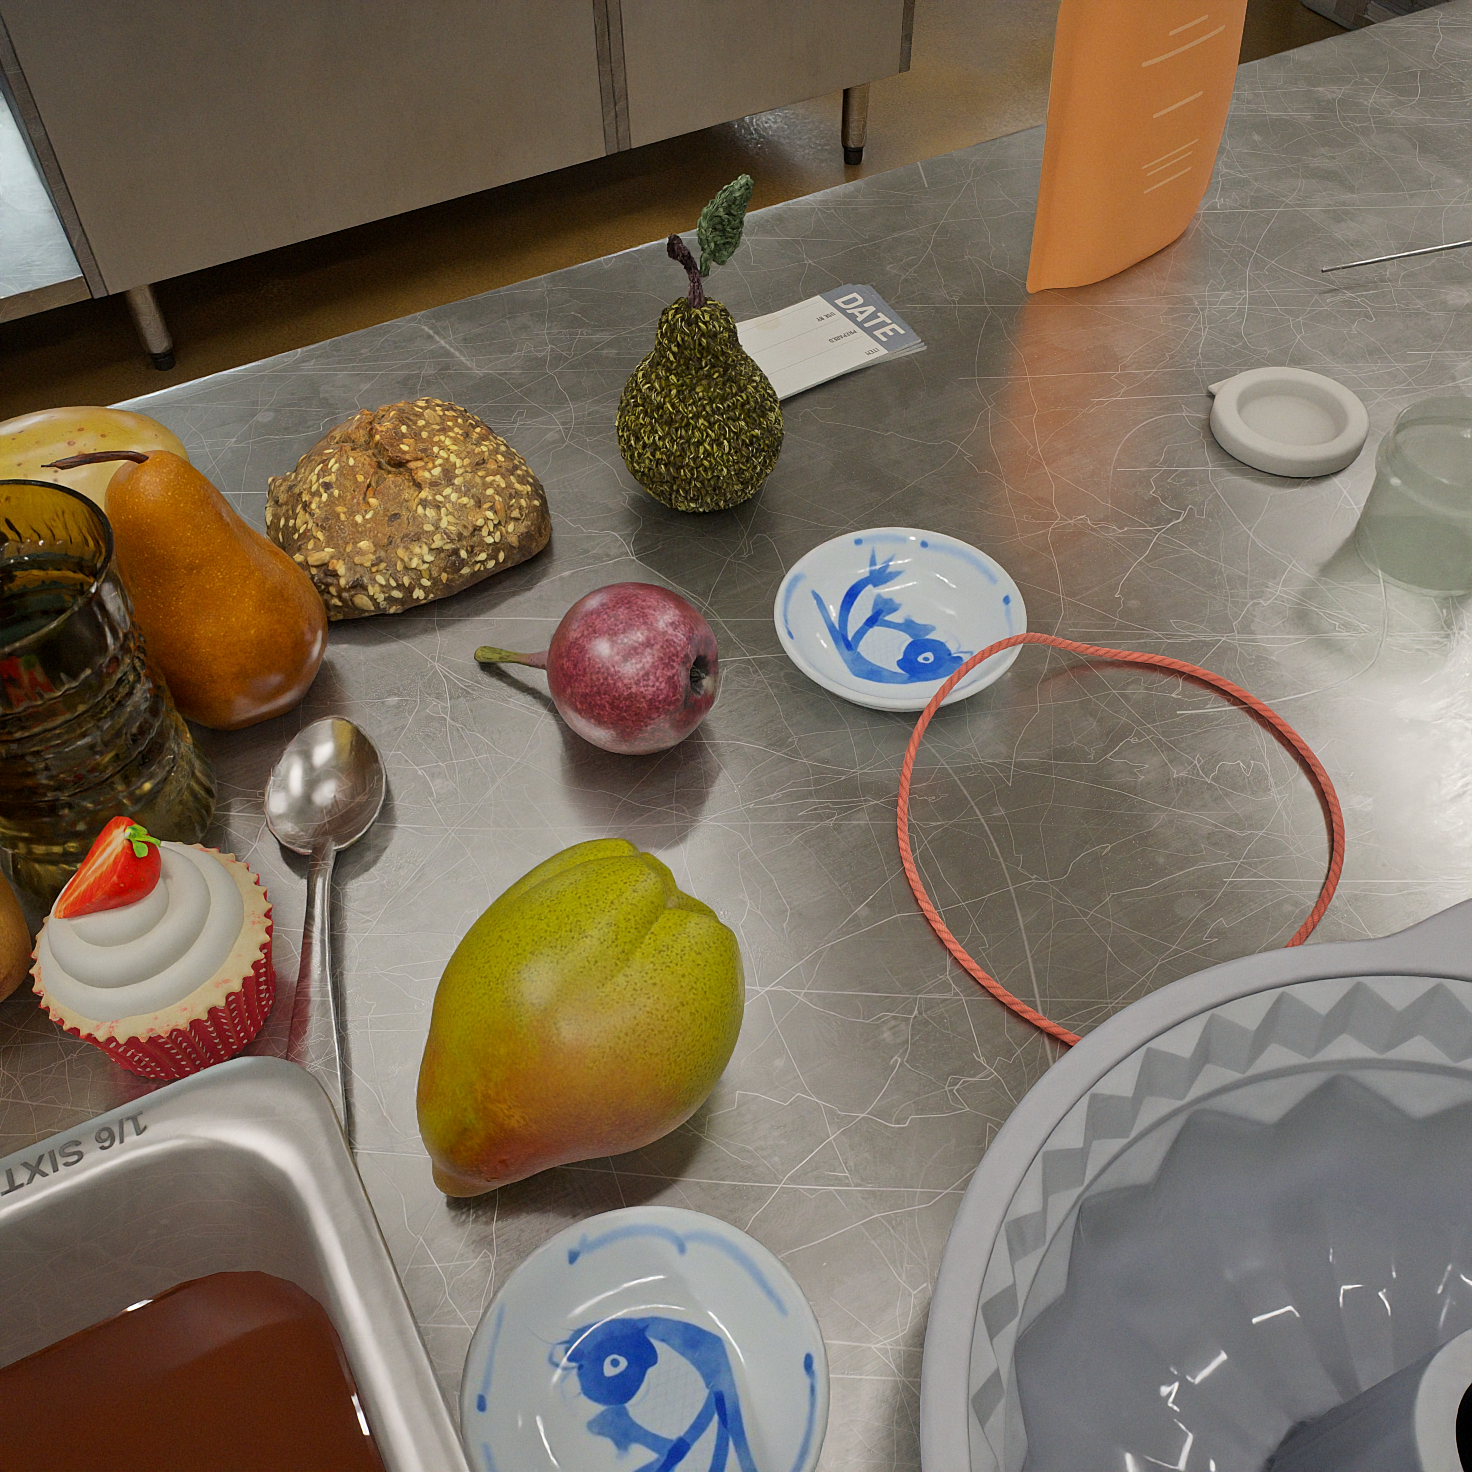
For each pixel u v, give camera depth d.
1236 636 0.561
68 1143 0.329
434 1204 0.423
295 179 1.971
